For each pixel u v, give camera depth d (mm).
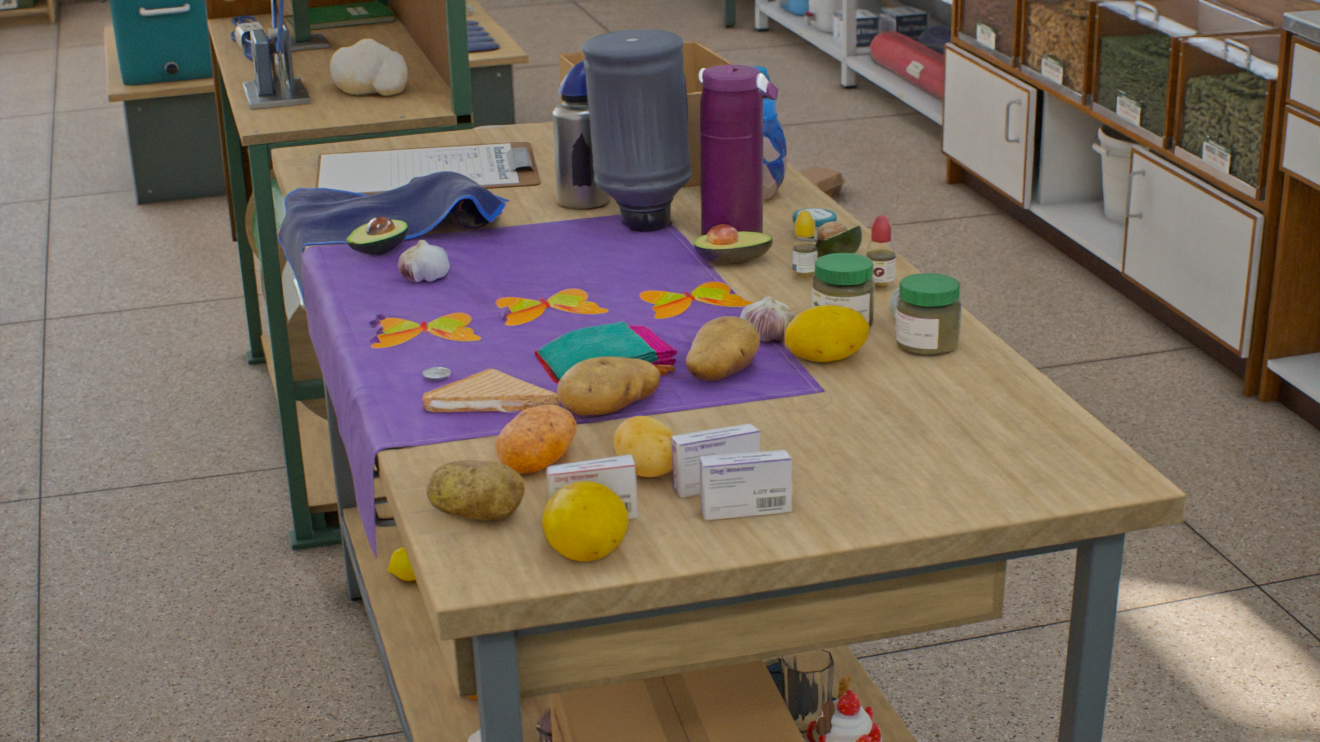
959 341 2204
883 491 1857
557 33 7162
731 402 2055
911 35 6439
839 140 5789
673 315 2289
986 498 1838
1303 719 2870
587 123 2614
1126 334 4327
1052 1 4762
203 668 3075
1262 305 3905
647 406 2050
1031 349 4256
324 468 3616
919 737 2864
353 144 2994
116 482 3713
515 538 1781
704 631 1843
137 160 5293
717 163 2465
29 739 2880
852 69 6319
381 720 2932
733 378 2115
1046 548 1865
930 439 1963
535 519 1816
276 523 3547
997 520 1796
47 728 2909
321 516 3487
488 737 1780
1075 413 2014
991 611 1929
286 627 3196
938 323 2144
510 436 1883
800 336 2120
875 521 1799
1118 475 1877
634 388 2019
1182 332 4302
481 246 2533
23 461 3806
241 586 3327
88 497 3654
